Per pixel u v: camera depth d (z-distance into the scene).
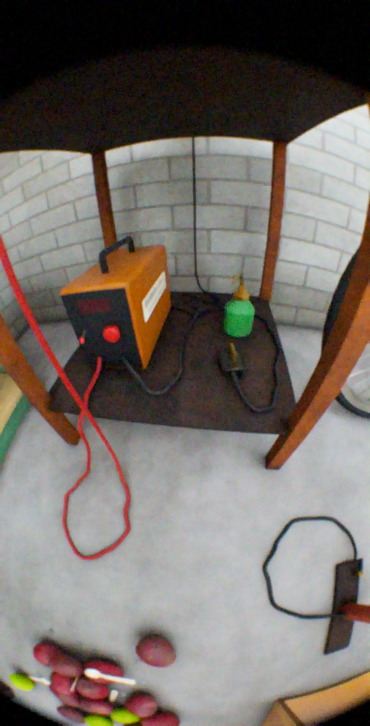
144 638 0.225
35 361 0.806
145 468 0.513
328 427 0.562
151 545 0.394
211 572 0.353
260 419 0.395
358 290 0.163
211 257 0.722
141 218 0.617
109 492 0.472
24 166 0.342
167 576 0.349
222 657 0.210
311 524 0.399
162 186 0.515
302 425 0.336
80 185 0.487
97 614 0.275
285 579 0.325
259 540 0.392
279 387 0.443
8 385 0.585
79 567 0.347
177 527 0.421
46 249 0.698
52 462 0.517
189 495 0.469
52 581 0.311
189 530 0.416
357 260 0.153
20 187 0.424
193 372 0.477
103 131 0.198
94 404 0.429
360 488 0.433
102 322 0.390
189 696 0.121
